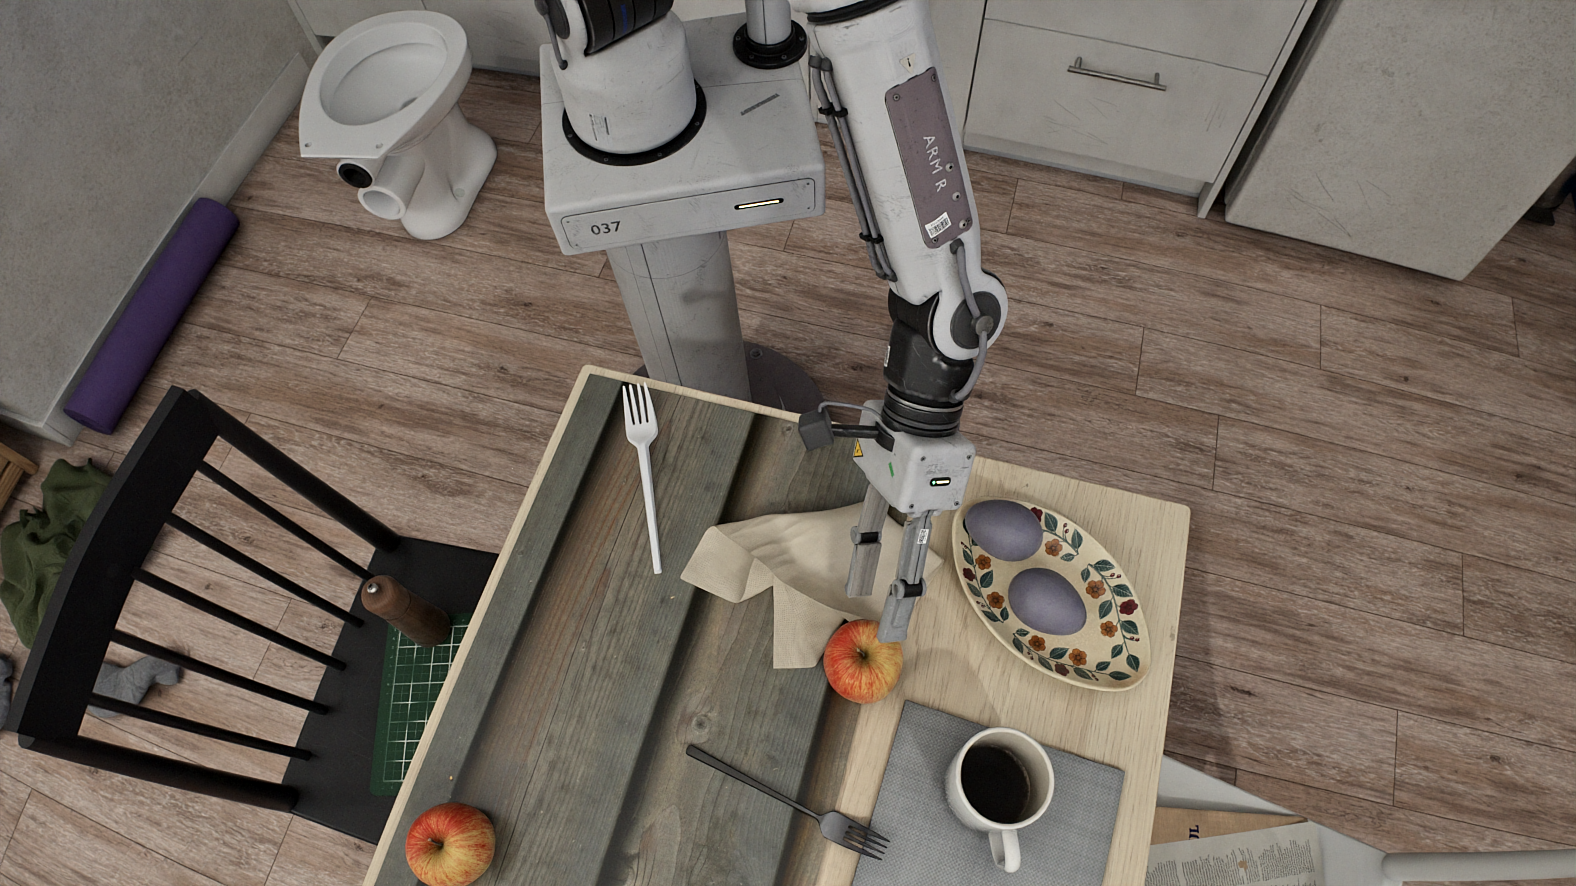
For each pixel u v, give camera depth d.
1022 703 0.833
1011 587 0.835
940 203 0.575
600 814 0.803
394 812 0.811
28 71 1.532
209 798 1.530
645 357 1.386
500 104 2.241
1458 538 1.649
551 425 1.831
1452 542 1.646
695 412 0.977
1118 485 1.726
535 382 1.877
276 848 1.492
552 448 0.968
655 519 0.918
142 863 1.481
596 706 0.844
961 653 0.856
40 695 0.739
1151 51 1.660
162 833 1.504
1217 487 1.716
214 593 1.700
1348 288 1.906
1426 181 1.661
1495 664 1.541
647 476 0.932
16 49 1.488
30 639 1.624
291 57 2.230
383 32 1.852
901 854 0.776
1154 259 1.953
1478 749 1.479
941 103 0.542
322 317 1.975
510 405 1.855
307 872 1.474
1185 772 1.067
